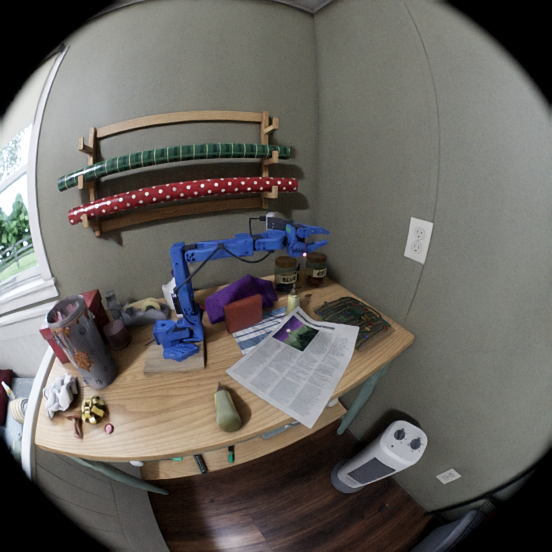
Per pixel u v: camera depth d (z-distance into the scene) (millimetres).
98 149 350
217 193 538
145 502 303
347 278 736
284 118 592
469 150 235
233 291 645
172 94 388
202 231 647
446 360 389
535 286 154
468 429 272
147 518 215
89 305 358
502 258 234
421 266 445
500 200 208
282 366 414
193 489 495
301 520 392
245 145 505
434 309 425
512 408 156
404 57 228
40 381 193
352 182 605
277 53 435
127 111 342
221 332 513
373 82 368
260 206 694
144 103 358
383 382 621
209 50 340
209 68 387
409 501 352
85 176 312
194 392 337
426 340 453
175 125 450
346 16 239
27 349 295
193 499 442
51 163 251
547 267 119
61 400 174
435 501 243
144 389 317
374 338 460
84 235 434
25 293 296
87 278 485
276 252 819
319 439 808
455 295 363
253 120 542
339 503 457
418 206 417
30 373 302
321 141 676
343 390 358
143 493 347
